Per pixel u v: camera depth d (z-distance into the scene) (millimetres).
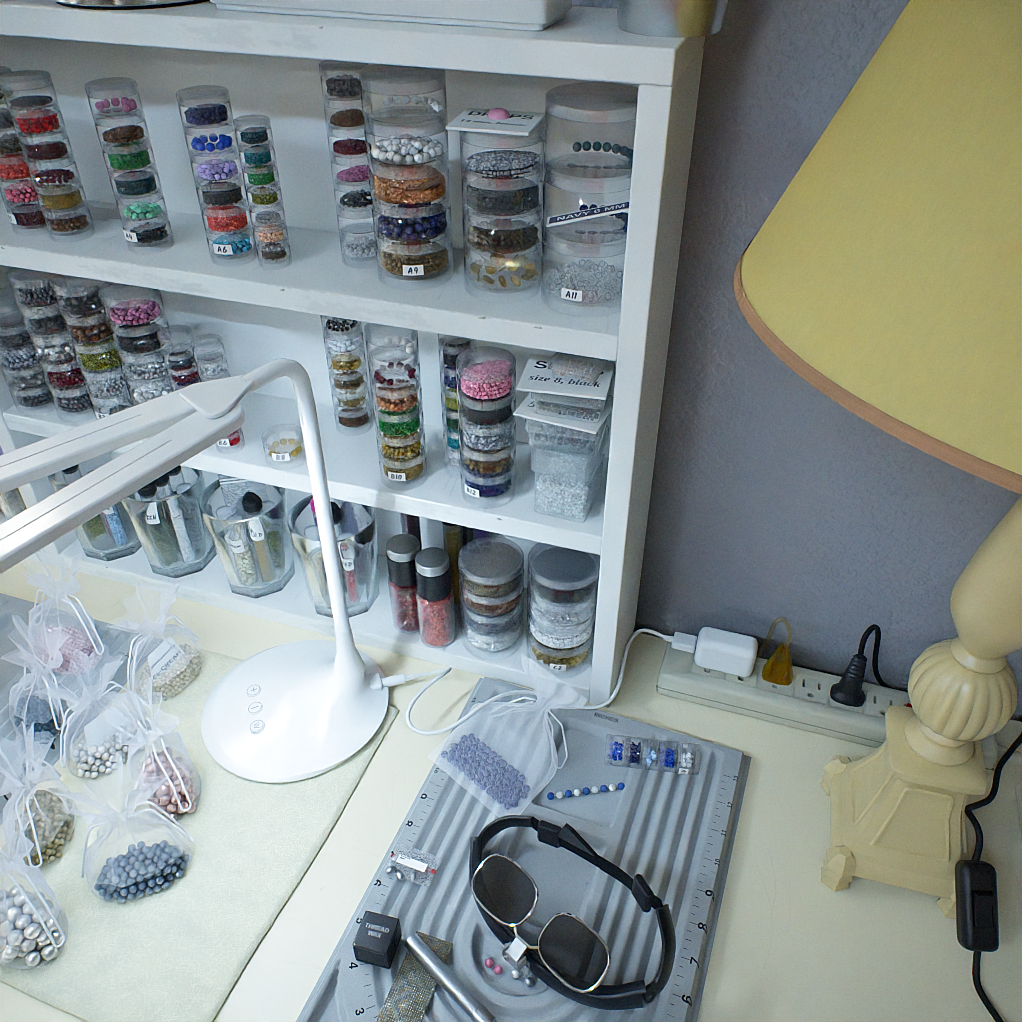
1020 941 618
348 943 604
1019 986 595
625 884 605
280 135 674
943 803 599
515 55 486
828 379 348
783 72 560
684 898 633
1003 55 303
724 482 752
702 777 707
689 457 748
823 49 546
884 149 343
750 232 624
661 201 510
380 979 590
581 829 671
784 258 388
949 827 605
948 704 543
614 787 705
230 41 532
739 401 703
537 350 712
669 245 575
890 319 329
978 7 316
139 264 658
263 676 789
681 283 662
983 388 305
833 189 367
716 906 637
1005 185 299
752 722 766
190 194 731
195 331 816
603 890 633
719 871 649
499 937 597
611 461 623
